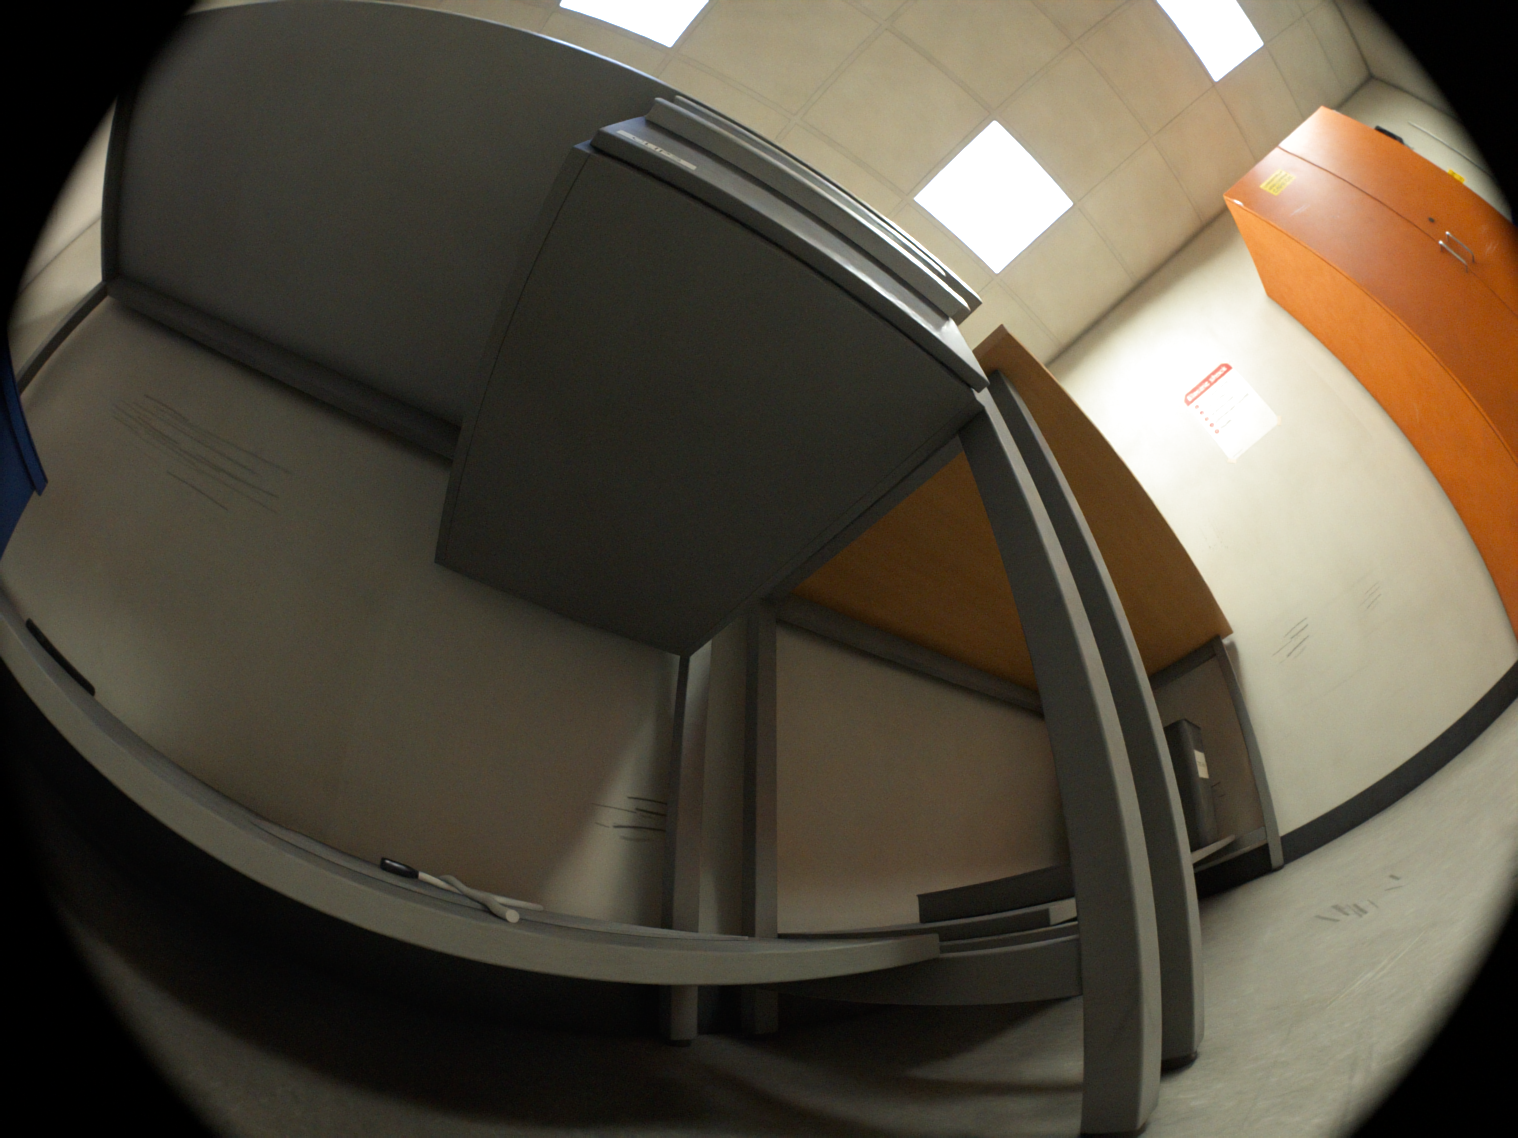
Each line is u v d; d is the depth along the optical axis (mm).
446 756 587
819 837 879
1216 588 1429
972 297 632
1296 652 1081
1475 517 434
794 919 754
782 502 566
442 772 572
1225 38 763
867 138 1673
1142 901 206
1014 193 1803
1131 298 2089
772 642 961
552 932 198
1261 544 1302
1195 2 673
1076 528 481
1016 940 354
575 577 666
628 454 510
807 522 590
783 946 273
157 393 397
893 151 1713
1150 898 213
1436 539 632
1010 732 1436
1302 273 937
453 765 587
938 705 1292
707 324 404
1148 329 1964
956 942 405
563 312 385
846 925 797
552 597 702
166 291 370
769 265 364
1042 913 376
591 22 1163
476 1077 224
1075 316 2268
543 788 653
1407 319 484
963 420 479
